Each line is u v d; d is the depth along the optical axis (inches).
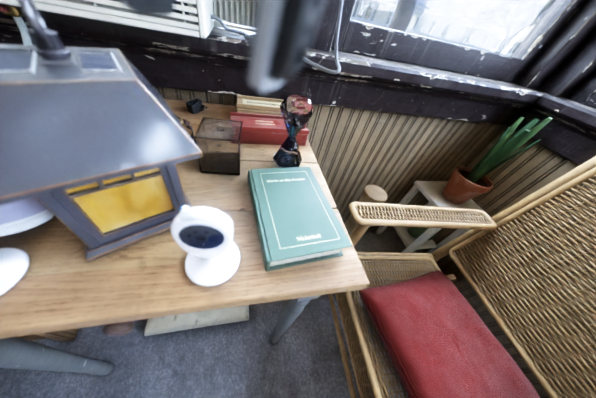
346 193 41.66
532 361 20.23
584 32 26.01
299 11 2.25
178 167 15.41
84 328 29.64
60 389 25.22
